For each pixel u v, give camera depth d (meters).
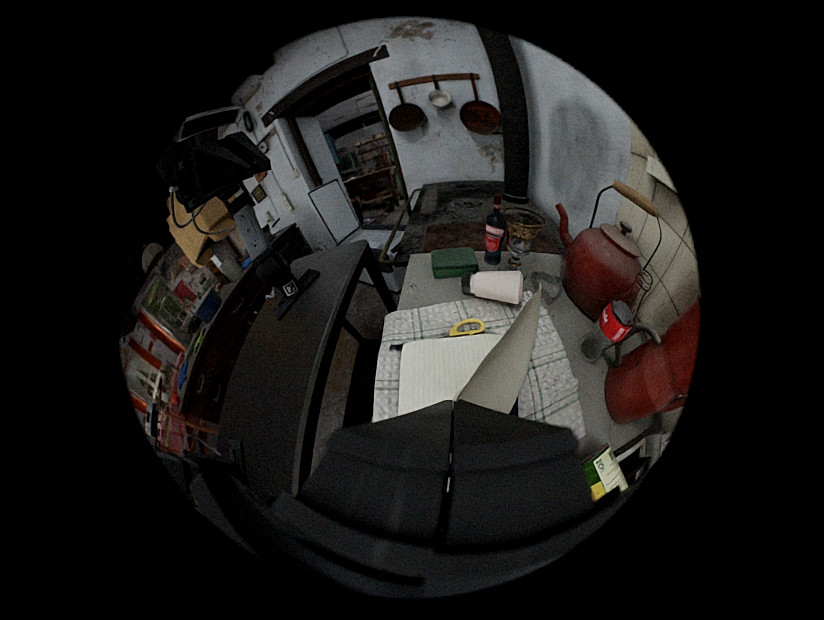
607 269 0.138
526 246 0.236
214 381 0.512
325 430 0.910
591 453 0.079
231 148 0.054
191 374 0.354
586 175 0.207
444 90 0.437
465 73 0.279
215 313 0.592
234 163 0.056
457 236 0.480
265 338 0.349
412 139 0.794
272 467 0.146
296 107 0.502
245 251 1.072
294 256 1.242
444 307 0.298
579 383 0.154
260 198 1.155
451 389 0.196
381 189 4.347
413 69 0.307
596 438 0.089
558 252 0.352
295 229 1.206
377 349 1.072
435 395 0.196
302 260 0.569
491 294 0.258
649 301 0.098
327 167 1.306
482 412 0.052
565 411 0.140
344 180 3.879
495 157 0.783
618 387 0.095
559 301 0.245
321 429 0.916
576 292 0.212
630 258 0.102
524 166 0.449
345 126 2.182
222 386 0.561
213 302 0.578
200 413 0.335
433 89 0.442
